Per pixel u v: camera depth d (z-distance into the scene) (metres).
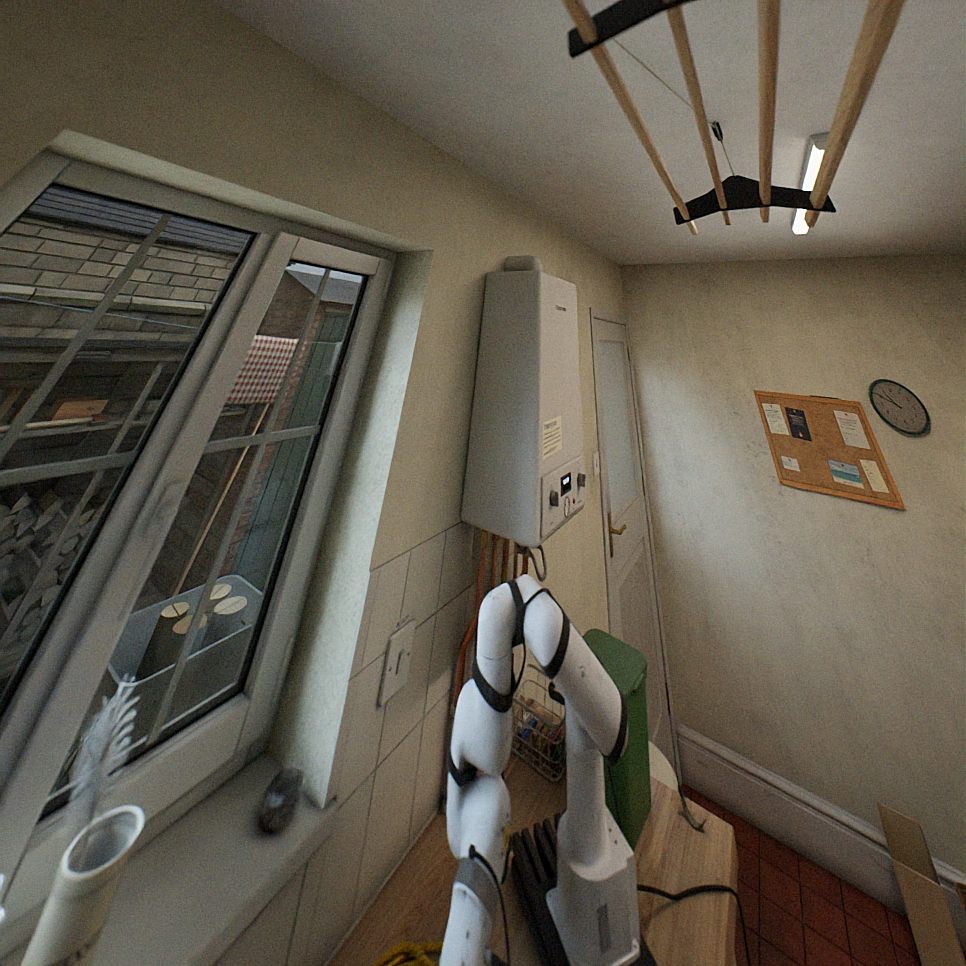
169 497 0.678
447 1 0.805
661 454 2.432
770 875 1.444
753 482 2.158
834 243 2.248
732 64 0.921
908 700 1.584
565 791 0.842
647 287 3.057
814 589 1.854
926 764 1.495
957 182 1.415
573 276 2.272
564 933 0.600
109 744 0.476
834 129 0.607
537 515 0.965
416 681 0.826
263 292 0.909
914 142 1.184
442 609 0.926
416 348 1.082
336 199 0.984
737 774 1.676
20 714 0.520
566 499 1.085
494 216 1.657
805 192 0.909
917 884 1.266
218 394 0.784
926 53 0.847
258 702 0.713
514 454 1.063
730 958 0.642
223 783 0.662
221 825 0.608
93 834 0.502
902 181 1.438
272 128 0.885
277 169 0.869
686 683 1.890
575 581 1.452
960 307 2.131
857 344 2.258
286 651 0.765
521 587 0.787
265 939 0.544
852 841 1.477
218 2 0.850
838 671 1.701
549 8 0.803
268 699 0.726
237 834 0.599
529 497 0.988
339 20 0.875
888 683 1.627
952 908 1.331
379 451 0.950
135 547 0.635
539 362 1.179
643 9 0.429
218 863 0.565
